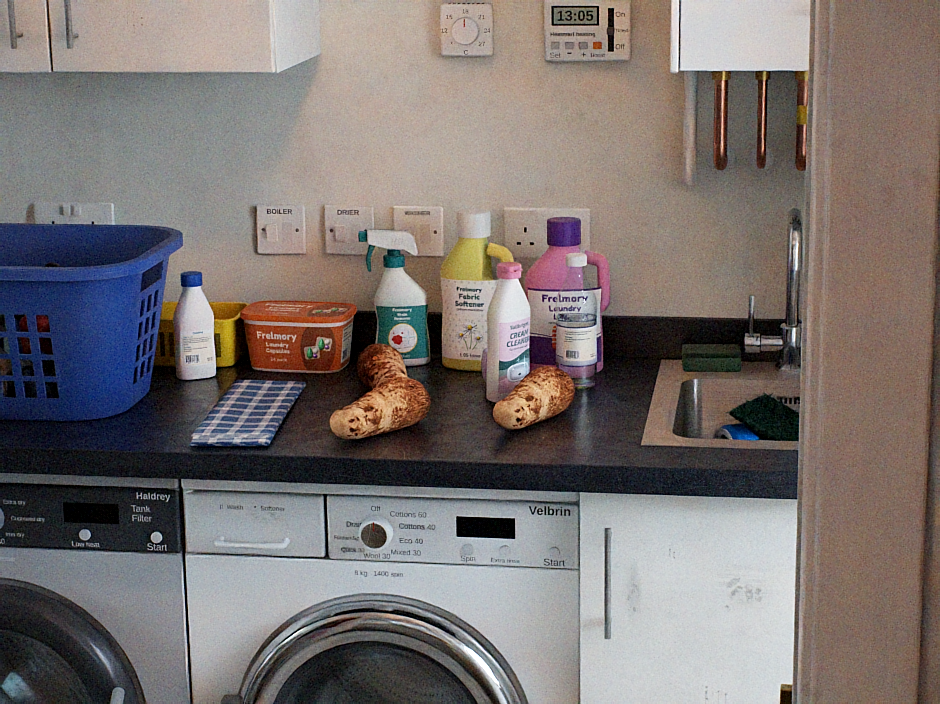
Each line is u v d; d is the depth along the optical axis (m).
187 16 3.006
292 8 3.110
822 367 1.162
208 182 3.396
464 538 2.890
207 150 3.382
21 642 3.507
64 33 3.041
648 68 3.235
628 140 3.269
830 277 1.147
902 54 1.111
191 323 3.214
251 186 3.386
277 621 2.971
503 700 2.900
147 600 2.996
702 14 2.906
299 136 3.352
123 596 3.000
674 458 2.783
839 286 1.148
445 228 3.352
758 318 3.303
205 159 3.387
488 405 3.065
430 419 2.993
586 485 2.764
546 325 3.212
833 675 1.206
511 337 3.050
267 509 2.925
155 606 2.996
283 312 3.281
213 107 3.362
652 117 3.254
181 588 2.982
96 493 2.961
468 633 2.914
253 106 3.351
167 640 3.007
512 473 2.776
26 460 2.884
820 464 1.176
